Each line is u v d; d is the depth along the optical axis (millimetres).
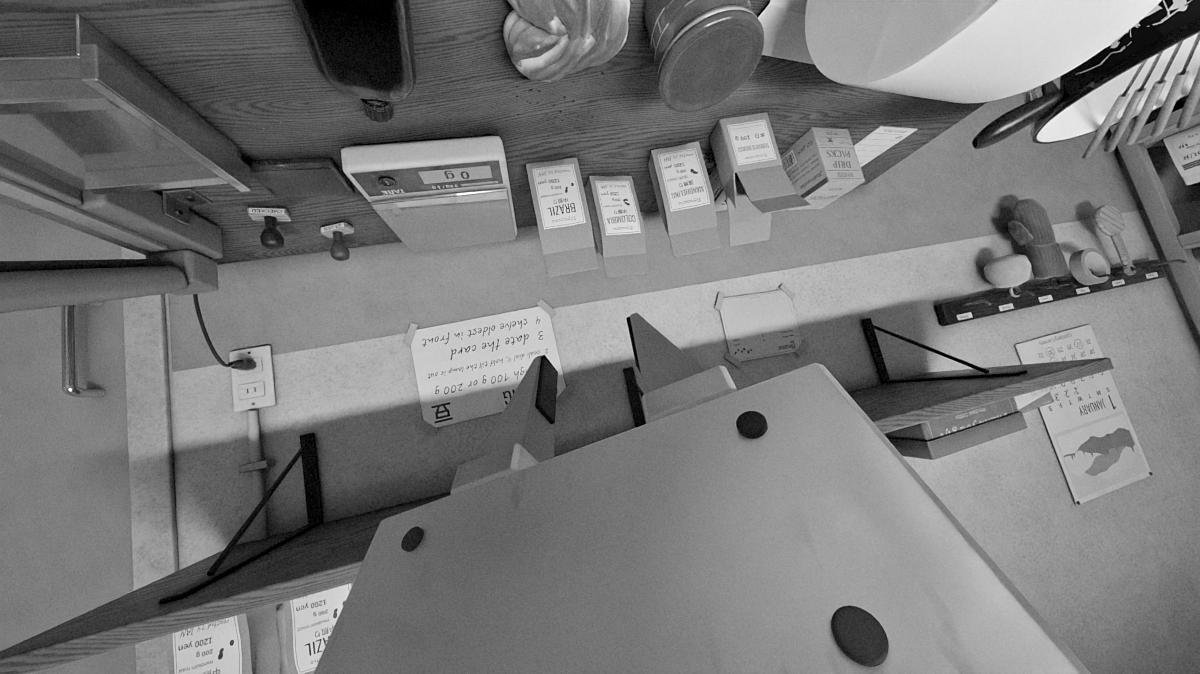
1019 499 915
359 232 702
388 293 755
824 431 67
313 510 663
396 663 73
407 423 722
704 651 52
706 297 870
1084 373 614
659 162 635
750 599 54
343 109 440
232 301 707
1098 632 889
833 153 682
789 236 935
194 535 638
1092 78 407
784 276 914
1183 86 470
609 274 673
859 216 981
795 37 471
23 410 653
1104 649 884
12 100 300
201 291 566
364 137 486
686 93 409
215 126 426
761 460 68
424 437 722
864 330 925
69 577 625
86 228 459
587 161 637
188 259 537
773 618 51
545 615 66
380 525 106
